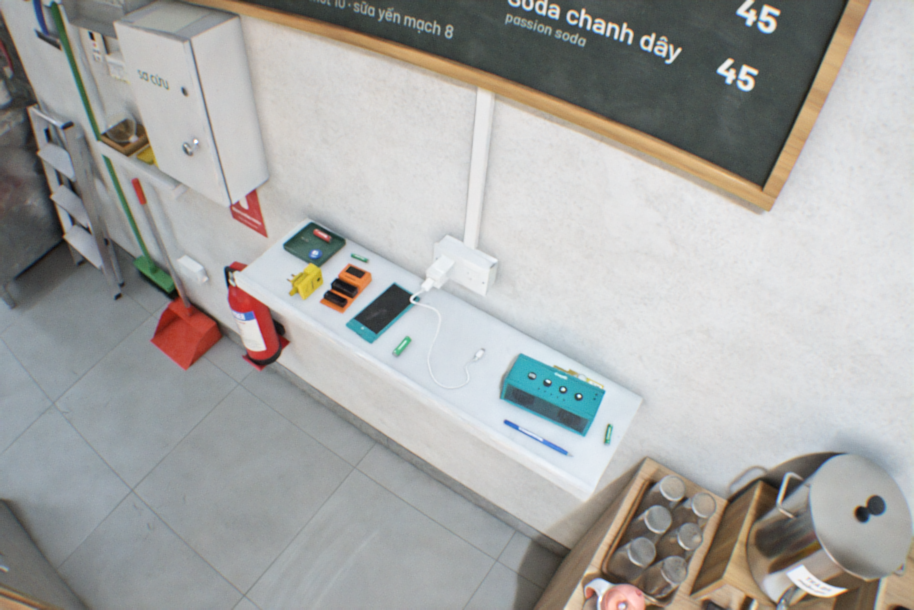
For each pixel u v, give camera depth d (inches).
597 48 26.18
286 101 43.58
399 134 39.00
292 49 39.15
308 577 69.35
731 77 23.12
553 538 70.09
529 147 33.45
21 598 46.53
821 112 21.83
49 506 71.42
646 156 29.21
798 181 24.70
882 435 30.22
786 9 19.52
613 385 42.82
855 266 25.31
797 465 36.65
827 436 33.28
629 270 35.14
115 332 92.22
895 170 21.06
